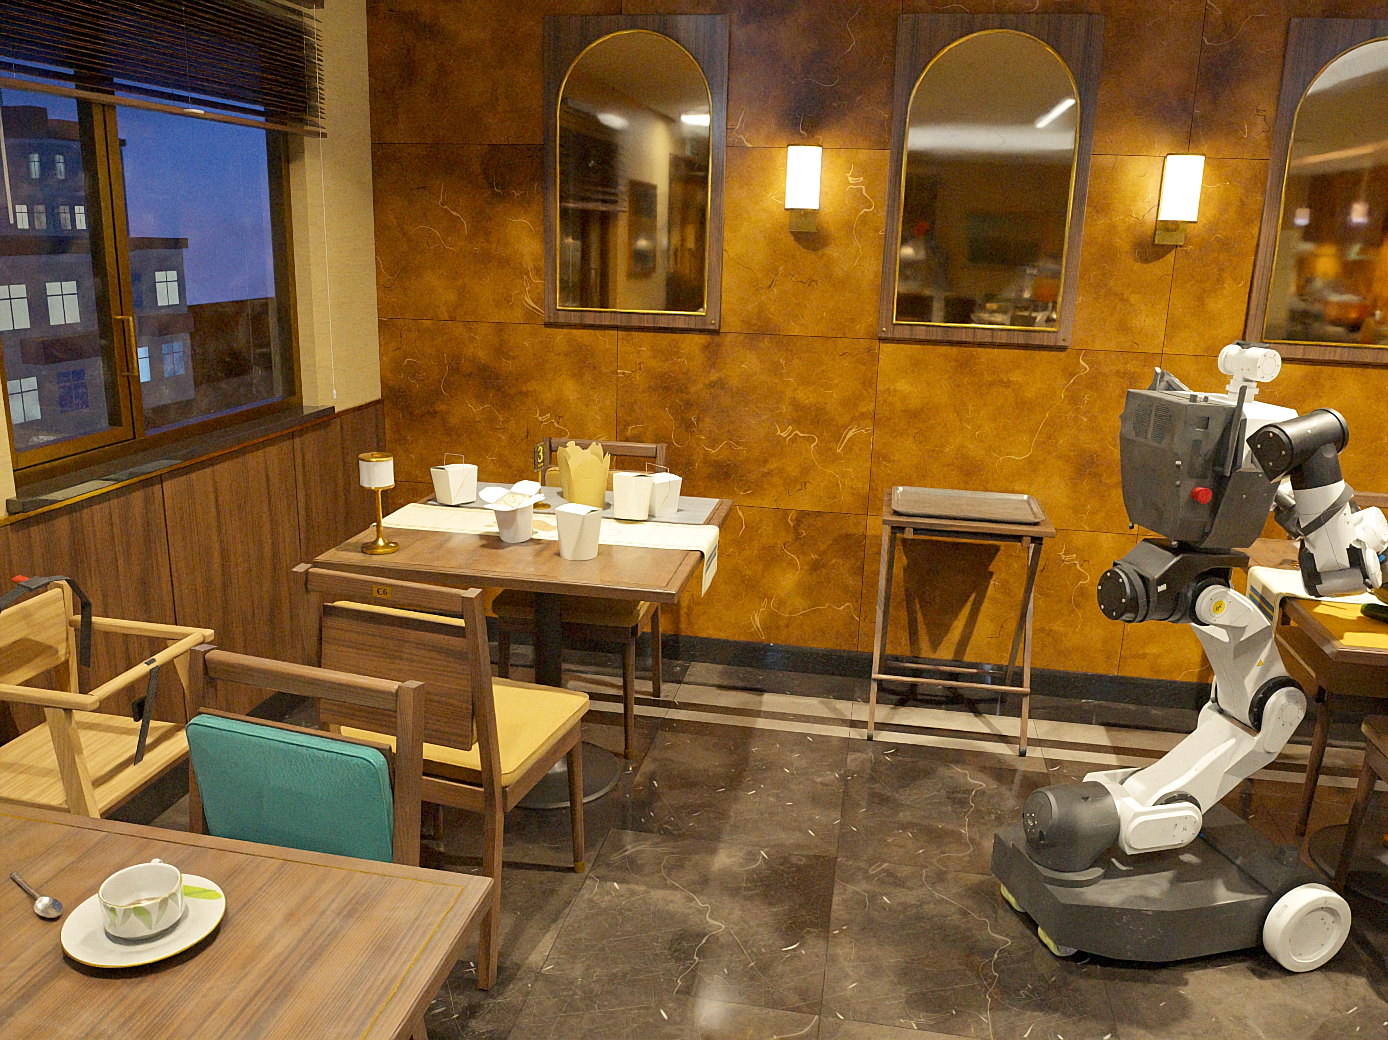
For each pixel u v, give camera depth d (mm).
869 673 3859
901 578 3763
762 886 2613
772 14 3380
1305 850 2812
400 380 3931
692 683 3789
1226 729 2446
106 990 1111
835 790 3080
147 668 2012
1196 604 2259
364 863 1358
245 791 1656
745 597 3890
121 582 2627
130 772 2057
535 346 3802
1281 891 2326
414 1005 1114
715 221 3555
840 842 2814
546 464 3512
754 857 2736
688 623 3957
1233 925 2318
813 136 3450
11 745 2143
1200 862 2447
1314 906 2274
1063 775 3196
